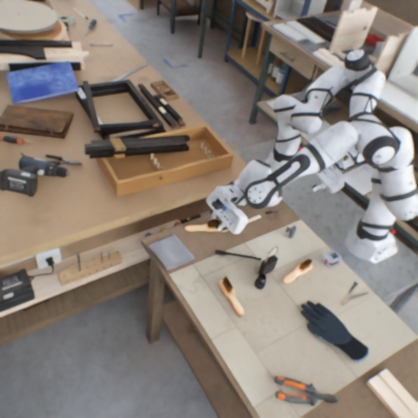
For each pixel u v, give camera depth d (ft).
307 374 4.346
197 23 15.973
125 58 8.573
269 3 11.944
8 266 5.343
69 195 5.701
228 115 12.003
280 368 4.350
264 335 4.583
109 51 8.683
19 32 7.798
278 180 4.736
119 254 5.805
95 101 7.360
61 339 6.779
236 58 13.818
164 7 16.790
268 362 4.377
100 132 6.560
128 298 7.425
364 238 5.906
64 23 9.130
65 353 6.632
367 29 9.402
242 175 5.184
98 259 5.704
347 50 9.499
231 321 4.649
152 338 6.771
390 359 4.604
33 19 8.138
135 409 6.190
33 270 5.609
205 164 6.221
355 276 5.324
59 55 7.809
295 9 12.047
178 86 12.771
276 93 12.578
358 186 9.325
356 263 6.017
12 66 7.563
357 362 4.468
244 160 7.376
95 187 5.871
